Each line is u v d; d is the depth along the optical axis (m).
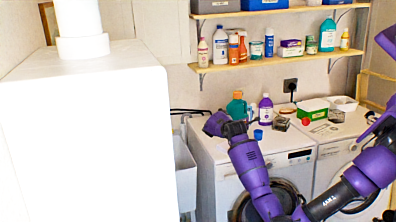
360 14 2.530
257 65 2.254
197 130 2.231
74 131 0.613
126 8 1.852
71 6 0.695
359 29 2.568
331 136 2.045
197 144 2.196
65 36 0.723
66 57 0.729
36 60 0.739
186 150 2.218
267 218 1.200
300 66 2.673
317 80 2.771
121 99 0.618
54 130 0.602
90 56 0.732
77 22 0.709
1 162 0.560
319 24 2.589
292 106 2.584
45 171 0.624
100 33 0.757
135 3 1.857
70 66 0.659
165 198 0.725
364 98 2.582
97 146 0.637
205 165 2.053
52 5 1.236
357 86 2.524
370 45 2.727
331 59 2.738
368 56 2.766
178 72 2.386
